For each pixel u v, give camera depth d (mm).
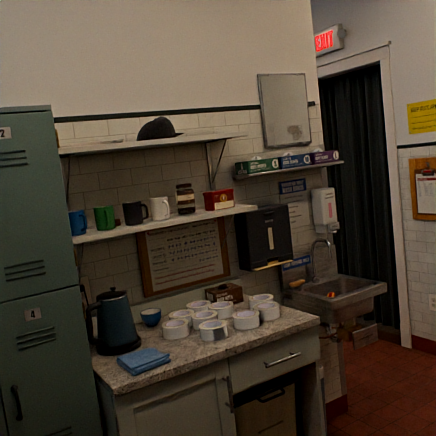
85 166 2142
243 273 2588
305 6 2723
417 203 3530
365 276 4400
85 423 1709
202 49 2408
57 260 1637
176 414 1772
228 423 1878
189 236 2396
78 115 2117
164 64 2310
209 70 2433
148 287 2298
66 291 1657
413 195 3553
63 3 2064
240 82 2528
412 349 3784
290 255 2596
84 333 1694
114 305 1919
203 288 2446
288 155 2604
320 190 2722
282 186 2688
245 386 1911
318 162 2637
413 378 3330
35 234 1598
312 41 2759
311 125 2781
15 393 1555
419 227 3576
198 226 2419
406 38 3410
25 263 1584
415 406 2982
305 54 2737
